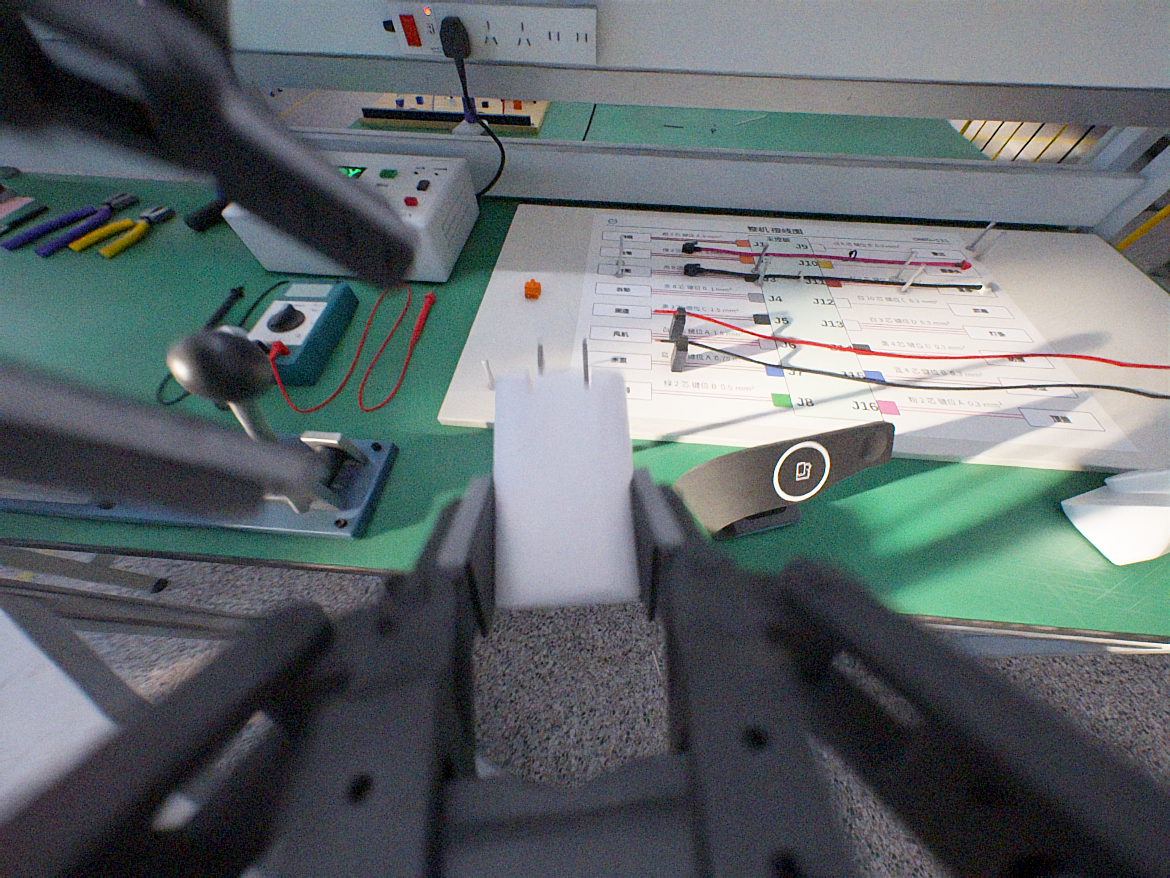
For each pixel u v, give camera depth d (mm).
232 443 58
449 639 53
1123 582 377
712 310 573
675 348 476
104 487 51
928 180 669
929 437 451
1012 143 3021
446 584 62
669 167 682
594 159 681
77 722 358
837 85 570
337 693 56
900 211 715
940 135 1054
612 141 1000
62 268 628
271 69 605
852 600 57
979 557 388
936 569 381
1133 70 529
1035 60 527
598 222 707
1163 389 499
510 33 523
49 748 348
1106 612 361
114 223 681
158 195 765
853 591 59
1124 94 556
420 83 605
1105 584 375
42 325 553
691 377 497
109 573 984
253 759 56
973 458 439
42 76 64
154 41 62
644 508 83
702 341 535
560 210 730
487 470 434
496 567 88
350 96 3377
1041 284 621
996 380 503
